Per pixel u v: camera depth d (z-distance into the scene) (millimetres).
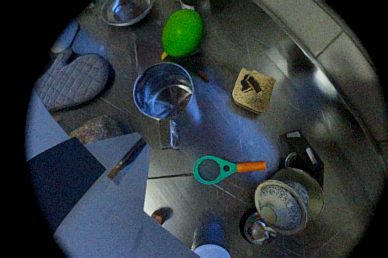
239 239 326
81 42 381
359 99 243
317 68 270
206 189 337
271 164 341
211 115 354
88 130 280
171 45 304
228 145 346
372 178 290
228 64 365
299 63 300
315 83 296
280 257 320
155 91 343
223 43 371
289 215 231
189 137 349
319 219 327
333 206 329
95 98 362
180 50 309
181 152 346
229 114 353
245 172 340
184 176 341
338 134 322
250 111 347
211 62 366
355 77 225
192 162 344
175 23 275
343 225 323
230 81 361
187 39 289
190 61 367
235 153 344
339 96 264
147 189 339
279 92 357
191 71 365
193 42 297
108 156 74
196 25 280
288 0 236
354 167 330
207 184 339
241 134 348
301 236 324
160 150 347
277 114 352
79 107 361
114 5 371
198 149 346
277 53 334
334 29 204
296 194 225
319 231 324
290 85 358
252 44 370
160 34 377
